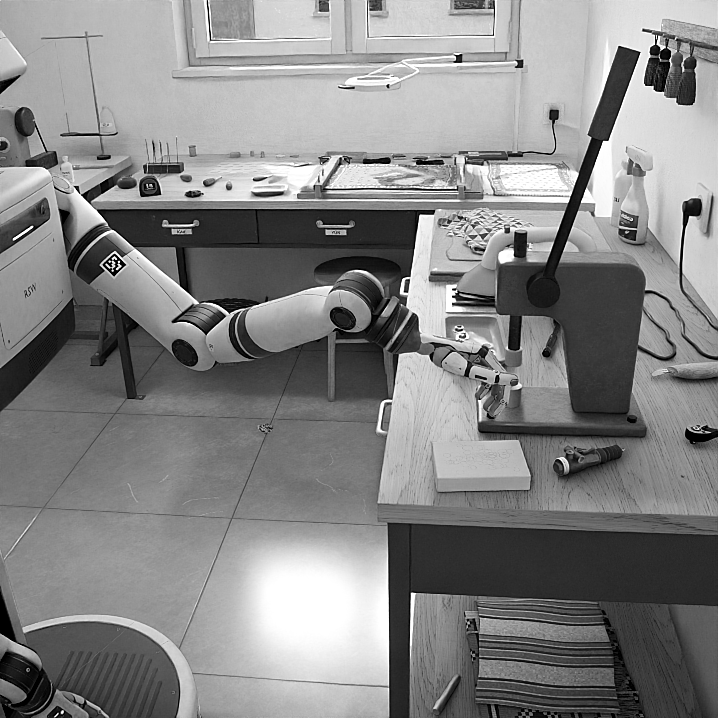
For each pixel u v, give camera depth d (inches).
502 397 41.05
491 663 61.53
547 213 84.66
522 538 40.92
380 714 68.99
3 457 108.32
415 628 66.39
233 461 106.33
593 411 46.22
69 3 128.57
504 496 40.60
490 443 43.57
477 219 79.35
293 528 93.08
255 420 116.06
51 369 132.98
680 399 49.23
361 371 129.57
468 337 57.90
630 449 44.24
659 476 41.79
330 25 130.59
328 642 76.83
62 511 96.90
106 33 130.03
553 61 124.72
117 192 113.53
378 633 77.75
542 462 43.32
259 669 73.92
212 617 80.19
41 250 44.01
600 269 42.62
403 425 47.27
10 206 40.59
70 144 138.64
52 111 136.48
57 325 46.43
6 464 106.70
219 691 71.63
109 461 106.93
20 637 57.62
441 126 130.83
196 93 132.71
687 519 38.86
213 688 71.96
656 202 79.65
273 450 108.59
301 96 131.16
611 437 45.44
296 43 132.29
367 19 130.85
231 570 86.62
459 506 39.97
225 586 84.33
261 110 132.80
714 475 41.70
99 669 60.81
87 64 132.49
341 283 41.23
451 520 40.33
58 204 48.78
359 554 88.60
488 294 63.68
